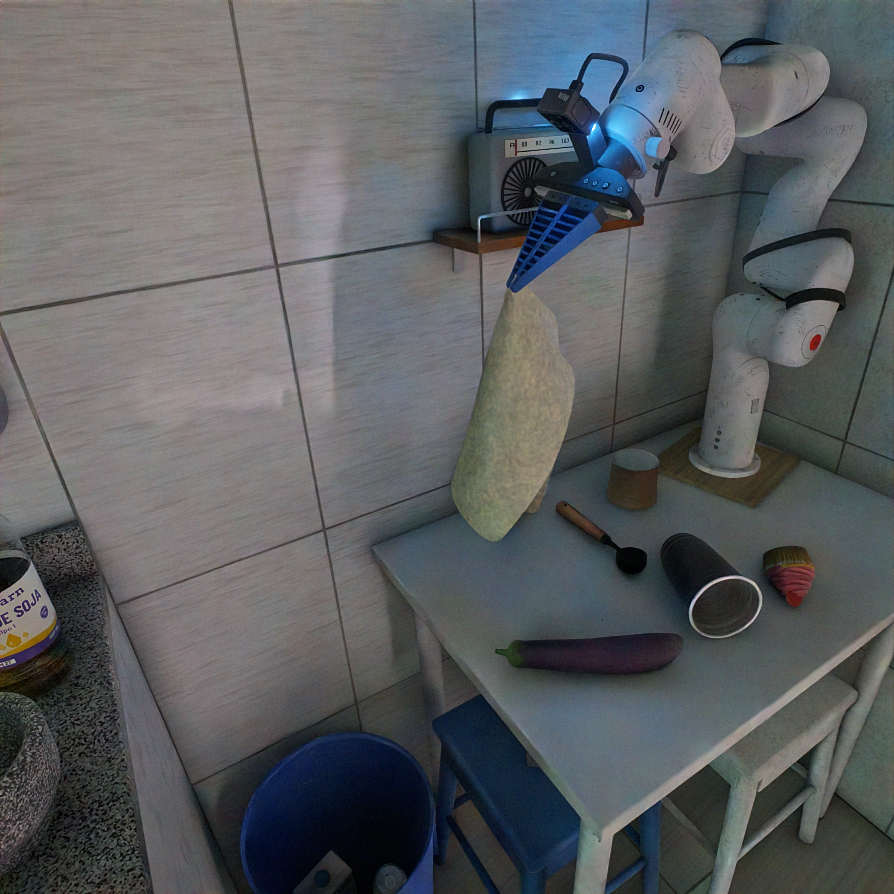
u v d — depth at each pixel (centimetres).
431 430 98.8
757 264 97.5
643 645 73.4
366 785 113.1
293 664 103.1
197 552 85.9
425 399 95.8
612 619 83.4
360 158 76.3
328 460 91.1
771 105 73.7
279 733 107.7
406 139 78.3
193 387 76.8
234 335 76.9
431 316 90.5
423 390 94.9
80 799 50.9
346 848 120.2
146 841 50.7
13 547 71.1
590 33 85.7
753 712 69.5
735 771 97.6
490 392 69.1
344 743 108.3
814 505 103.7
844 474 112.7
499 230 81.0
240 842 91.8
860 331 103.0
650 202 103.7
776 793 135.6
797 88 75.1
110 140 62.5
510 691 74.0
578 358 109.4
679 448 120.7
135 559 81.6
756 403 105.2
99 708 59.0
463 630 83.1
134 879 45.1
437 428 99.2
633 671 73.2
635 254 106.6
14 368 66.1
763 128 76.2
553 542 98.8
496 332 66.9
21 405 67.8
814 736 102.0
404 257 84.7
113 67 60.3
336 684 110.2
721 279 121.2
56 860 46.5
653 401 125.0
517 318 66.2
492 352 67.8
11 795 42.5
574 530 101.3
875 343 101.5
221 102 66.3
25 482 71.0
